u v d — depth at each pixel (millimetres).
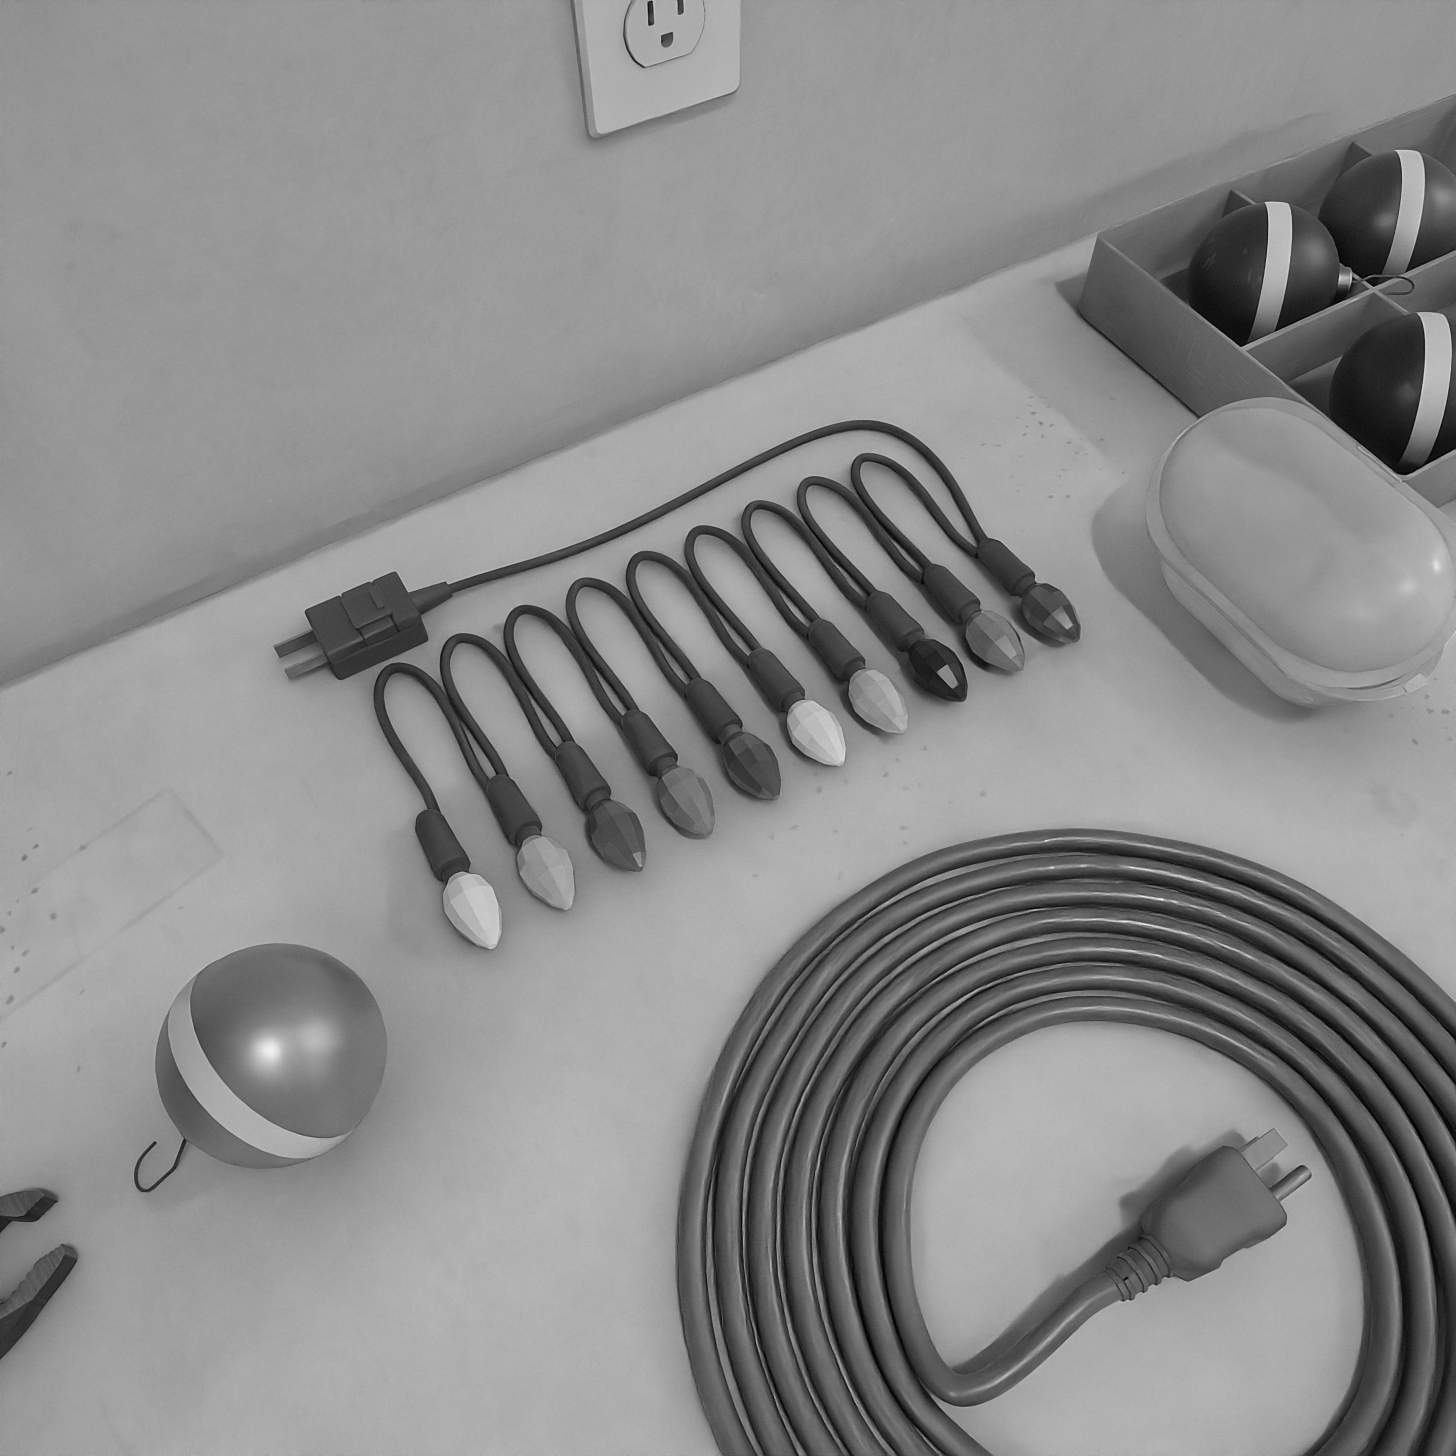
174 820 441
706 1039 393
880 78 518
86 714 468
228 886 426
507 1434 331
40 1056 392
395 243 458
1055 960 399
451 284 485
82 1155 374
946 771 447
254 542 529
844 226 573
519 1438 330
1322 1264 351
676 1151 373
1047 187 626
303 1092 331
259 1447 329
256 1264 356
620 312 542
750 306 581
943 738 455
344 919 418
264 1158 336
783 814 439
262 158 407
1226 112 655
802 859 428
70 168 377
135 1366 341
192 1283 353
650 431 549
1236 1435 327
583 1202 365
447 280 482
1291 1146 370
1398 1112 367
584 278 517
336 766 453
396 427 524
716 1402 327
